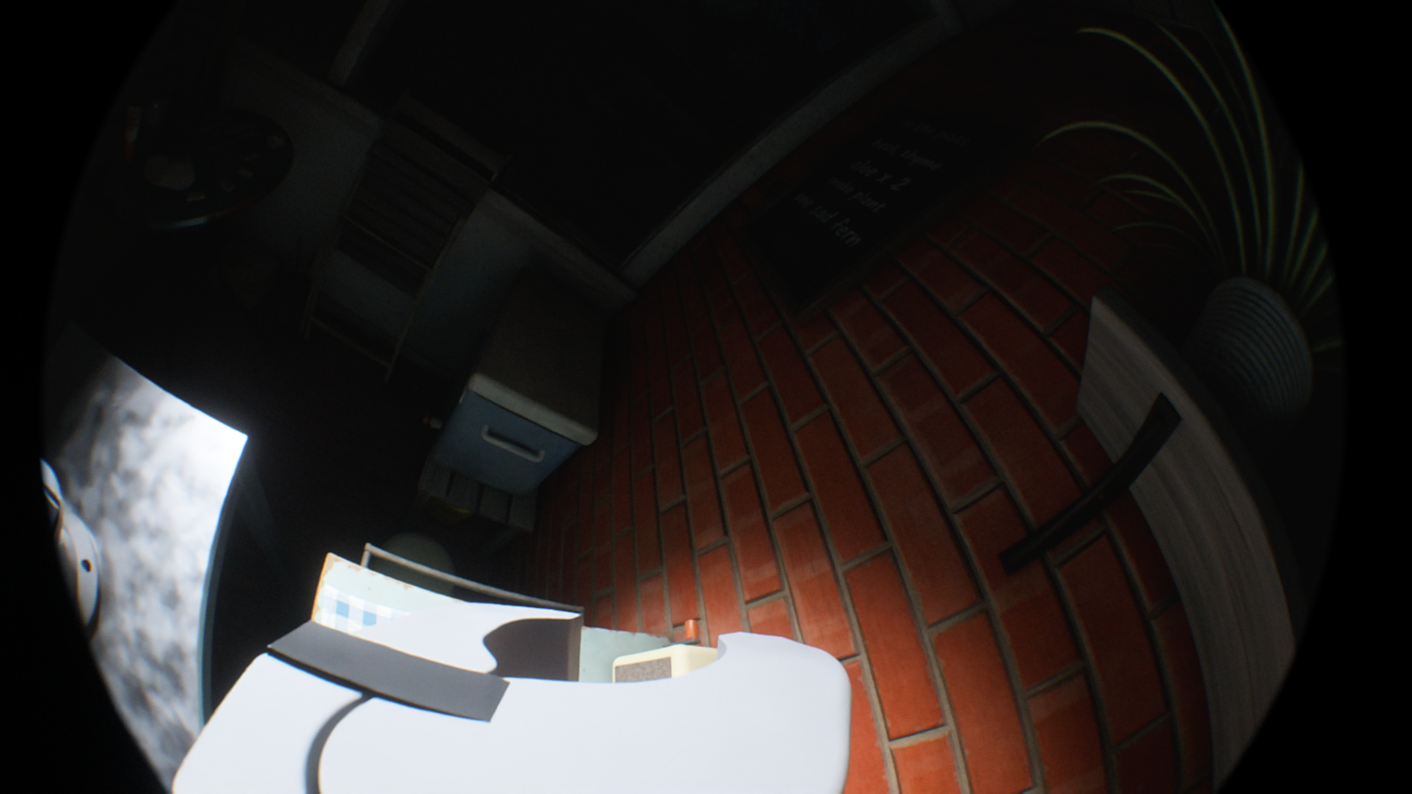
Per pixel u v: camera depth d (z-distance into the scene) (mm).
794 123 875
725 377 688
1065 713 133
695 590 508
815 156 832
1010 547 252
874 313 504
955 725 204
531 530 904
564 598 732
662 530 618
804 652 66
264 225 667
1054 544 219
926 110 554
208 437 148
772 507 487
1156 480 130
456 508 928
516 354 729
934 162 499
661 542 611
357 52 448
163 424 98
